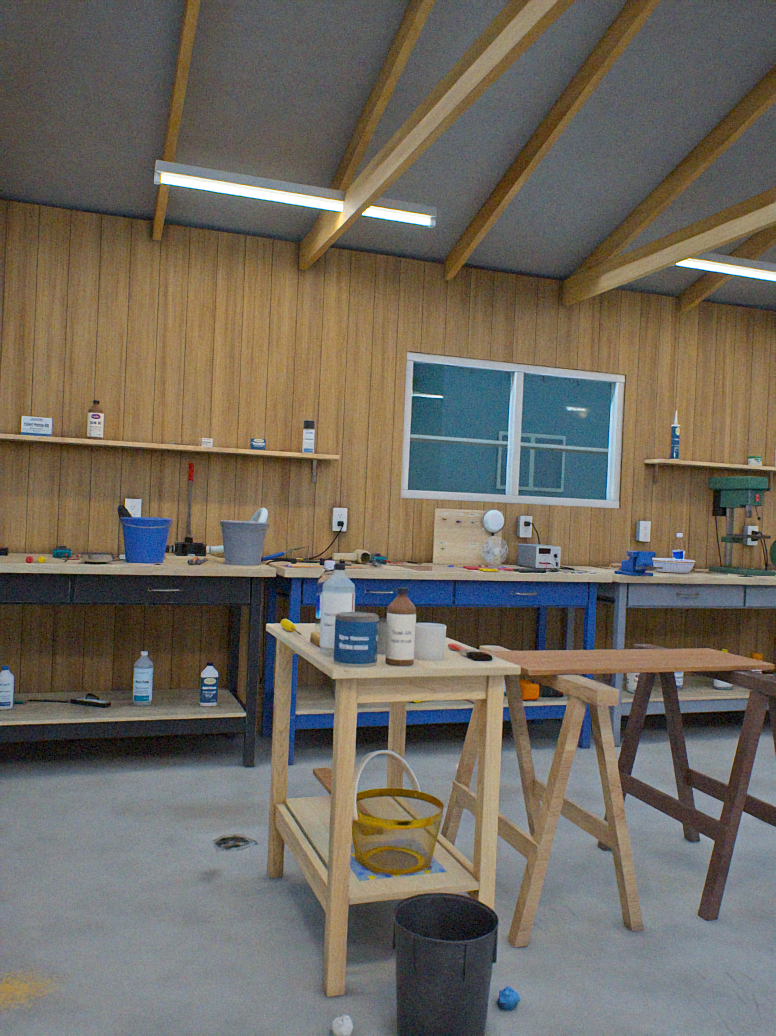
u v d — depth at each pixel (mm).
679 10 3326
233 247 4470
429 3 3093
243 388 4500
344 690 2129
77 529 4248
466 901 2097
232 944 2363
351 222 3782
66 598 3677
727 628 5536
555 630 5128
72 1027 1964
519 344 5016
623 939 2488
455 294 4879
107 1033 1947
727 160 4189
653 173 4250
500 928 2522
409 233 4609
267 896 2661
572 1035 2017
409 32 3209
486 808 2261
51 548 4211
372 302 4720
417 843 2506
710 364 5454
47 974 2176
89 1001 2068
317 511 4642
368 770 3983
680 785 3267
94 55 3370
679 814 2849
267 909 2576
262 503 4544
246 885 2731
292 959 2299
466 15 3291
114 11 3184
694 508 5435
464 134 3911
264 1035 1965
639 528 5263
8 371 4134
